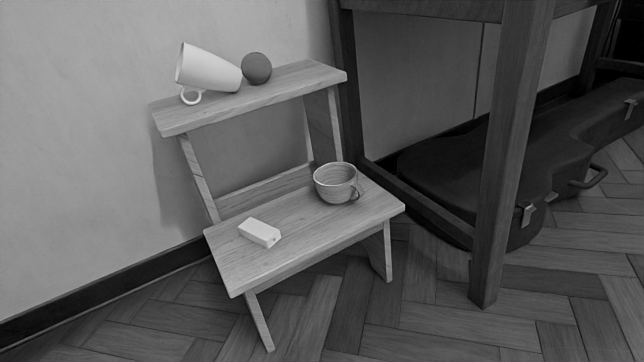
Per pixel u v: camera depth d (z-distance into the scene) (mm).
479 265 756
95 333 907
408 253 983
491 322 785
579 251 914
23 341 911
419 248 992
